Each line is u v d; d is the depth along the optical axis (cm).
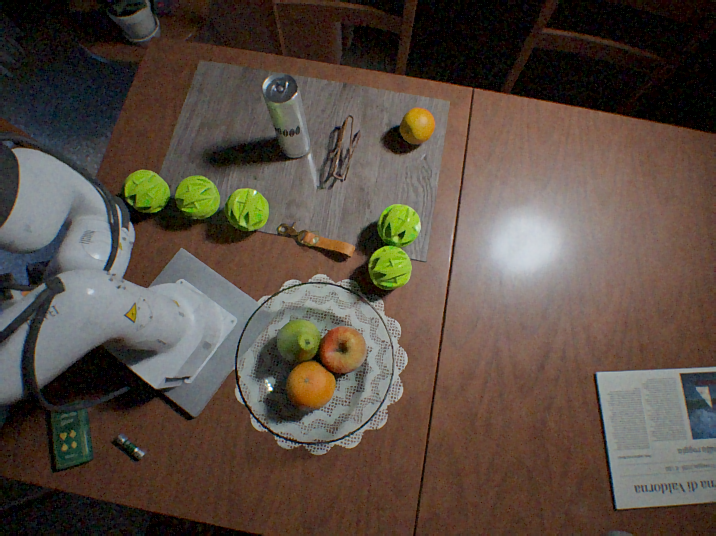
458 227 67.2
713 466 57.8
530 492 57.2
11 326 29.5
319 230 66.3
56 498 123.6
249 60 74.9
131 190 60.2
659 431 58.9
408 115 65.3
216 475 56.9
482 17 174.8
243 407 59.3
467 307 63.8
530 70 168.1
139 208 62.4
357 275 64.8
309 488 56.8
